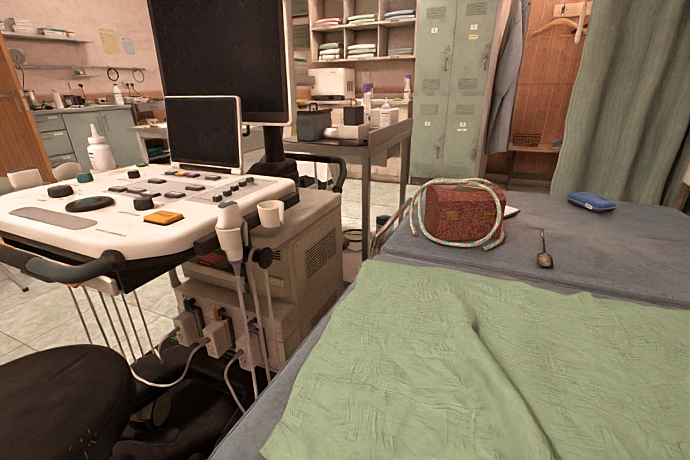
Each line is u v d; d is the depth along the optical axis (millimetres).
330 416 378
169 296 1866
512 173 3565
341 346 478
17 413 593
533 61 3247
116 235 521
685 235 797
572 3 2962
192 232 546
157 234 521
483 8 2888
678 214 922
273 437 353
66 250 557
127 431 1132
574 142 1776
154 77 5089
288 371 445
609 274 646
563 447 341
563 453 335
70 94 4150
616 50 1632
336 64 4058
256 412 391
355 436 356
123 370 684
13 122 3068
